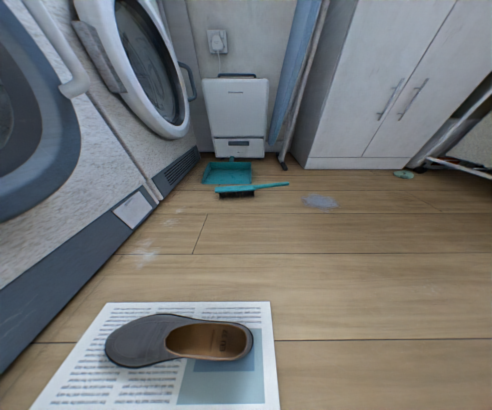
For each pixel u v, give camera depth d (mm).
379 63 533
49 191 213
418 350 232
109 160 352
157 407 186
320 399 193
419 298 295
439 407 188
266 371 211
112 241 362
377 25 467
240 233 441
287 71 616
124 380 204
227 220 490
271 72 841
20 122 198
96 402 189
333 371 214
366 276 332
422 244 409
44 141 211
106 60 314
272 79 864
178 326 217
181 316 258
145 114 426
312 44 566
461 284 318
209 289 307
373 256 376
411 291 306
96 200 323
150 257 371
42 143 209
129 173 410
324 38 629
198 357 193
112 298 292
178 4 656
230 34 734
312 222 483
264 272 339
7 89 189
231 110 770
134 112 418
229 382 203
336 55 541
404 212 530
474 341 241
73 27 276
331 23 574
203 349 218
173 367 214
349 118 668
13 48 182
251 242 412
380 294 301
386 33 480
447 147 807
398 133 720
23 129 200
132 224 421
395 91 570
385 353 229
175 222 481
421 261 364
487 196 625
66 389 197
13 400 192
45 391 196
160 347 198
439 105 632
